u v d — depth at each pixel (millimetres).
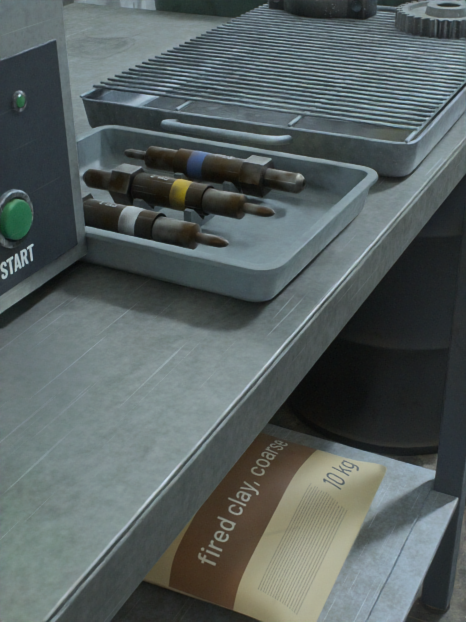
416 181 723
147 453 437
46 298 569
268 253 609
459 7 977
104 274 595
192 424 456
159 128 795
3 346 521
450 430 1290
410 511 1307
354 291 613
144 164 747
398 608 1156
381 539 1260
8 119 492
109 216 603
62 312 553
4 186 500
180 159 691
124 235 575
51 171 534
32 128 511
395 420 1760
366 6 1028
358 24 1023
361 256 613
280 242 623
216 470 468
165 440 445
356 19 1047
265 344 519
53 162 534
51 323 542
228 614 1151
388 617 1143
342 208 607
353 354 1723
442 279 1615
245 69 867
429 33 957
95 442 445
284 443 1283
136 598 1175
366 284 634
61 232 555
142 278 590
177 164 692
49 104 520
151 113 790
